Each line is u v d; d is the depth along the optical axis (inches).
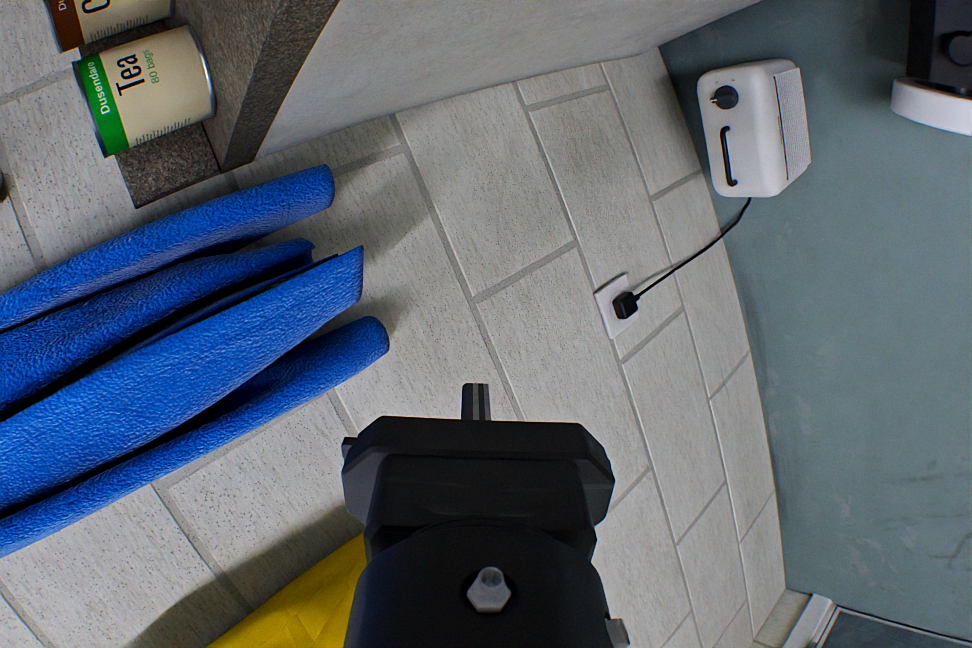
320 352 19.22
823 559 46.21
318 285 16.08
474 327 26.84
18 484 11.48
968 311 26.50
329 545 22.16
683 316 37.56
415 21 12.84
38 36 14.74
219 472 19.54
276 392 17.28
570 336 30.71
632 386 34.01
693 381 38.36
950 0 15.60
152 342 13.30
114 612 16.44
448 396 25.92
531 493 7.16
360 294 18.38
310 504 21.75
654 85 36.46
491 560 5.11
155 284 14.82
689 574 38.98
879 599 41.30
